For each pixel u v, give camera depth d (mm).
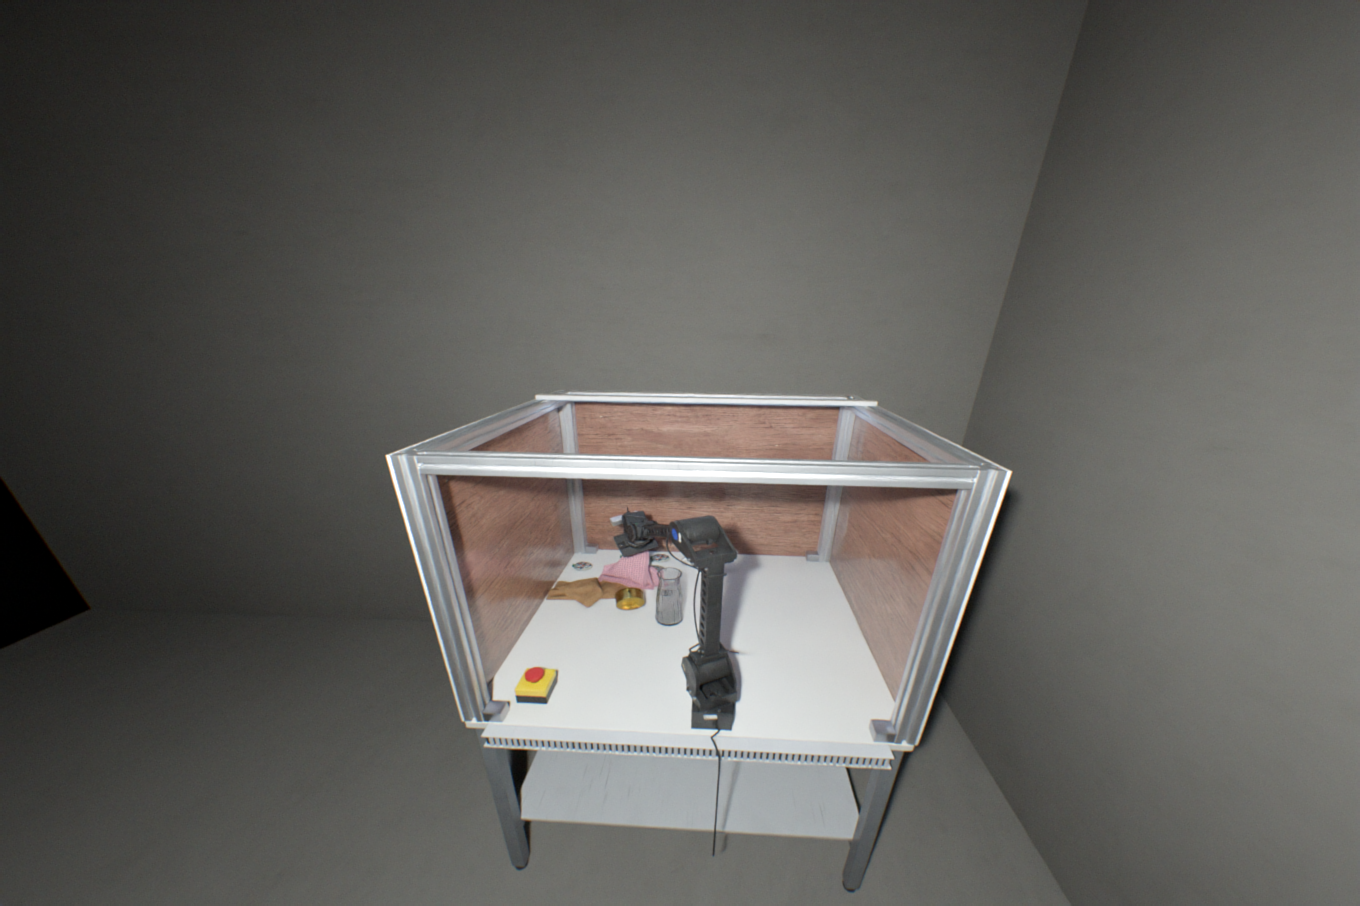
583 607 1355
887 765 902
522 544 1214
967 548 730
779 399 1233
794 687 1062
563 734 935
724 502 1599
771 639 1225
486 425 926
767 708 1002
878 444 1193
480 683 943
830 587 1476
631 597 1301
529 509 1250
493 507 1045
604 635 1233
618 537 1397
